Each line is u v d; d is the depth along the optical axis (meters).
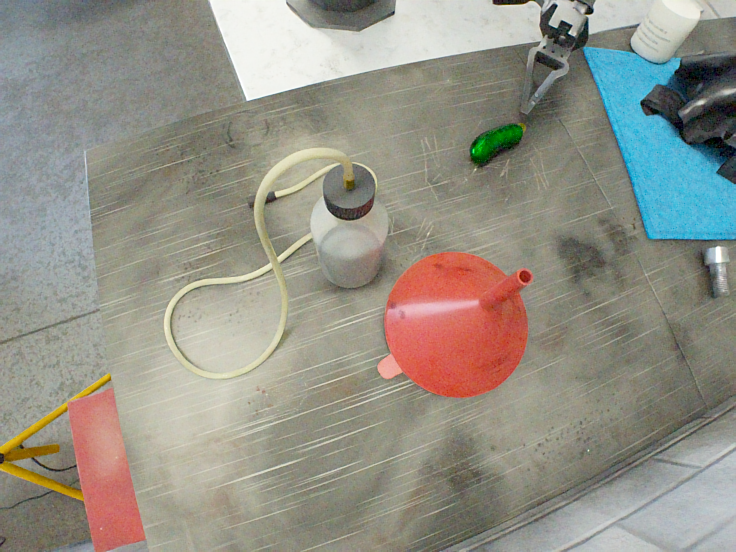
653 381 0.418
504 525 0.381
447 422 0.394
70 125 1.497
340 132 0.490
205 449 0.371
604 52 0.567
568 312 0.437
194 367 0.394
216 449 0.372
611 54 0.567
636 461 0.397
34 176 1.417
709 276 0.465
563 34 0.431
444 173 0.481
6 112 1.503
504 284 0.273
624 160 0.507
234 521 0.352
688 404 0.412
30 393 1.176
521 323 0.398
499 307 0.330
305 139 0.484
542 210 0.475
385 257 0.443
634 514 0.301
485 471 0.381
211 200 0.452
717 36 0.619
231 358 0.400
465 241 0.455
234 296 0.420
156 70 1.605
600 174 0.499
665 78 0.562
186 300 0.415
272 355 0.404
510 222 0.467
